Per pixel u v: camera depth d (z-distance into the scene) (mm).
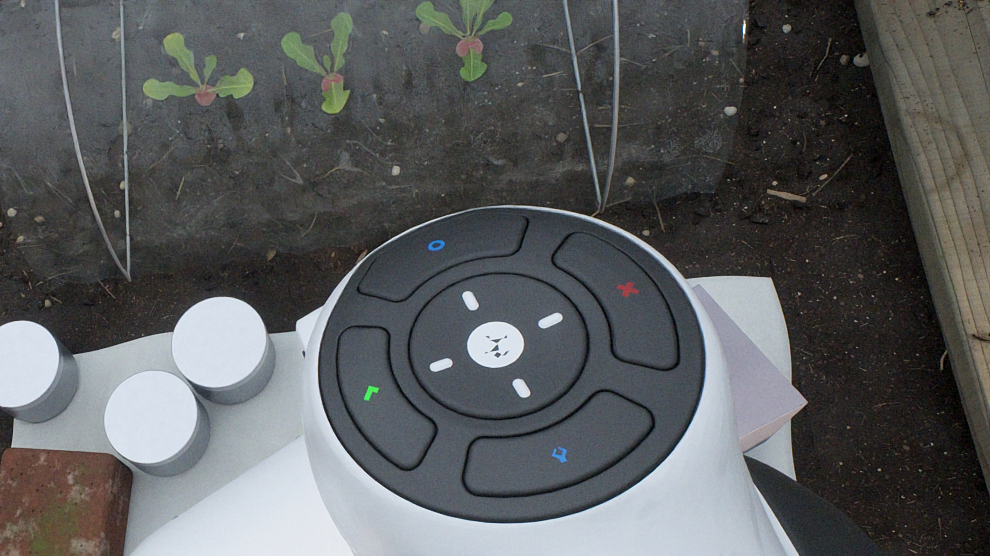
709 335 193
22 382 898
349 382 207
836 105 838
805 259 811
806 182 826
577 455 186
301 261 920
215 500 710
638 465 184
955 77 754
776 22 870
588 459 185
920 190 739
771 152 843
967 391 705
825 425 773
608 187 823
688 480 186
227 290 933
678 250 836
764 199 828
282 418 881
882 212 805
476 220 218
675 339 191
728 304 811
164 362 926
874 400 769
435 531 196
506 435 191
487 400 195
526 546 189
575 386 191
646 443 185
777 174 835
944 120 747
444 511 192
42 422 942
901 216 800
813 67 848
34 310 983
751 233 827
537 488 186
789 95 849
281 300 917
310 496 674
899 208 803
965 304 708
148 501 891
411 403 201
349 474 206
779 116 845
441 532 195
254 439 882
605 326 194
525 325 200
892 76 766
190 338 867
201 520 700
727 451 191
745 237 827
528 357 197
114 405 867
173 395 855
